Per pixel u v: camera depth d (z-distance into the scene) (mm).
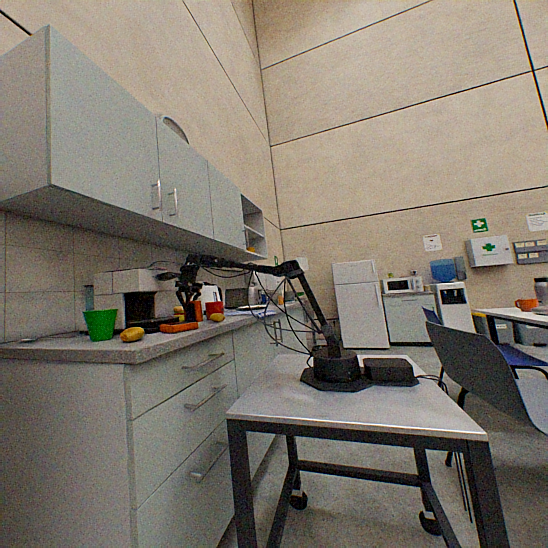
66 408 558
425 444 406
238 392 903
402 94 3619
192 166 1289
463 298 2947
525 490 885
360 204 3718
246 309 1470
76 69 753
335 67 4004
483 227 3166
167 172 1090
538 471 966
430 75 3507
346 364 617
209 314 1000
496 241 2988
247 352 1021
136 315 811
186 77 1983
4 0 875
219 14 2908
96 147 779
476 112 3282
